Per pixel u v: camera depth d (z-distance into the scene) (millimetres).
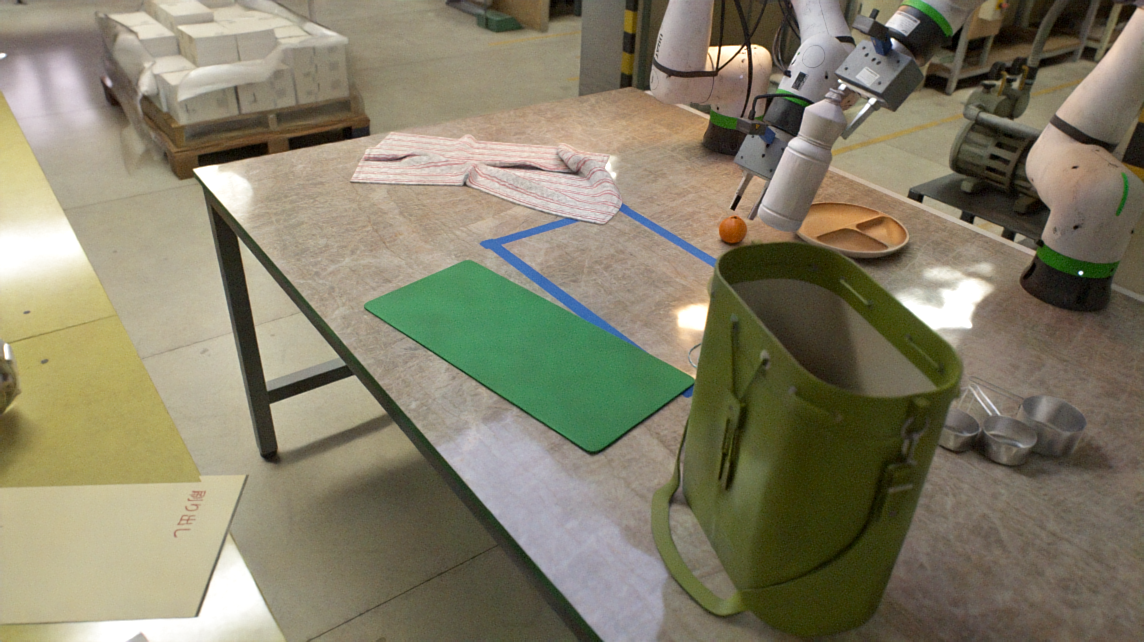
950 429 1231
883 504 797
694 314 1473
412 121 4679
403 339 1367
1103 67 1552
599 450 1154
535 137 2176
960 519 1078
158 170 3959
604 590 957
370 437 2428
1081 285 1534
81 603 985
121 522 1094
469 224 1732
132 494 1137
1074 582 998
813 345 1044
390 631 1880
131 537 1073
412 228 1705
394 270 1557
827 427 771
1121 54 1524
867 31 1397
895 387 907
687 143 2189
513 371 1299
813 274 1004
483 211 1788
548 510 1059
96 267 3175
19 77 5019
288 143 4114
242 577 1028
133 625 964
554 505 1067
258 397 2223
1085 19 6702
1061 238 1516
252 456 2339
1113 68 1534
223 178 1872
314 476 2284
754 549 900
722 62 2005
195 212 3604
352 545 2085
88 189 3749
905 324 878
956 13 1416
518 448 1155
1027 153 2698
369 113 4758
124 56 4261
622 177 1978
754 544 898
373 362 1310
